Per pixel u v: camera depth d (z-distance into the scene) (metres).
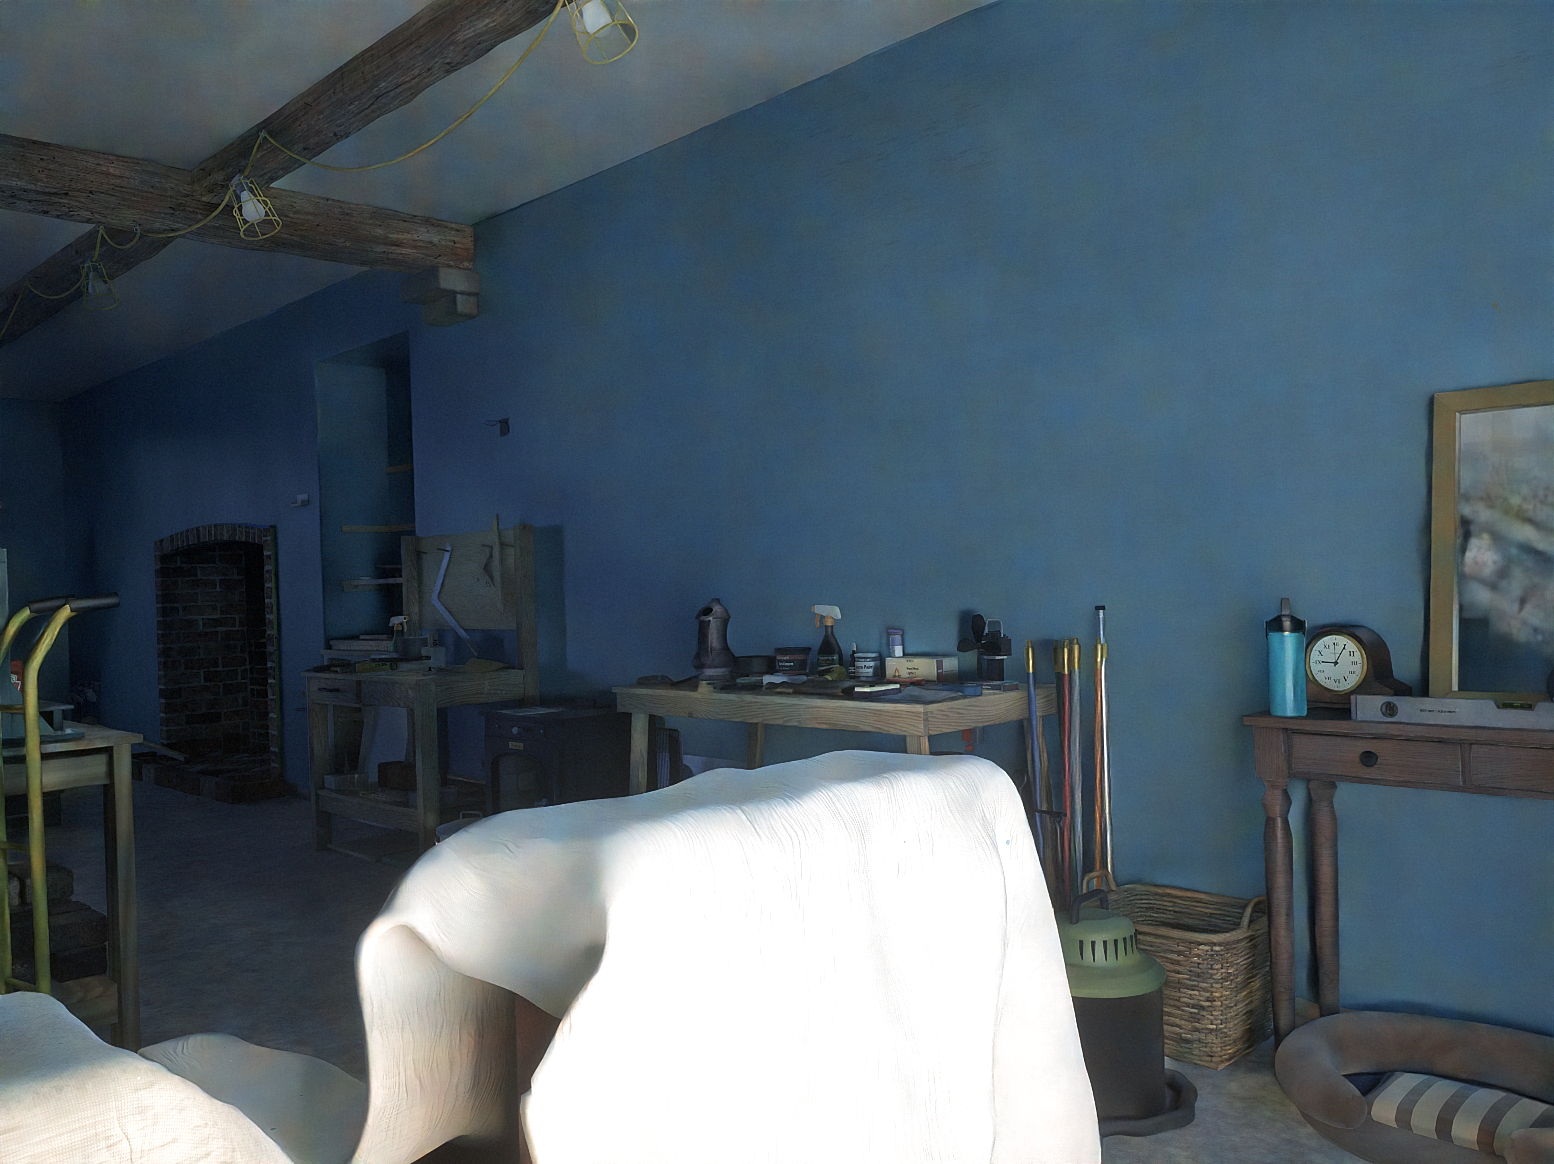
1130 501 3.261
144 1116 0.676
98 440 9.208
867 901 1.069
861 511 3.923
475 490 5.532
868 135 3.867
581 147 4.556
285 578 6.960
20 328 6.728
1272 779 2.678
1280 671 2.656
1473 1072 2.520
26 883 3.048
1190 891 3.114
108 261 5.472
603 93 4.066
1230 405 3.063
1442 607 2.634
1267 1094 2.614
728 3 3.465
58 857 5.503
